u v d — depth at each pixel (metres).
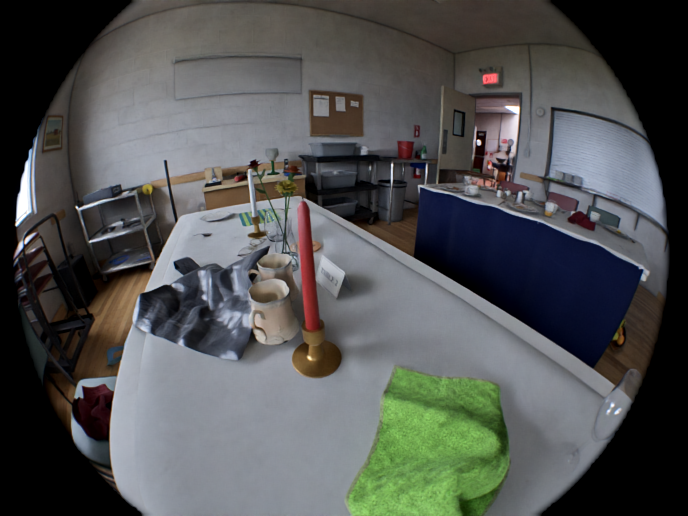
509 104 6.081
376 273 0.601
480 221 1.479
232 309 0.428
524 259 1.240
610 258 0.732
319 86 2.617
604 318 0.780
